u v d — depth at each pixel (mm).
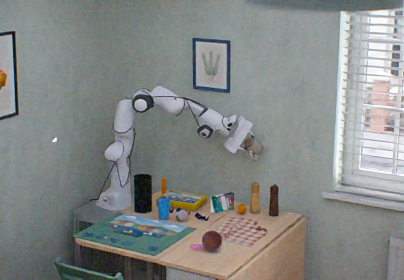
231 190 4637
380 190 4351
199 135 4379
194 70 4559
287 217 4242
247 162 4541
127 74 4818
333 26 4105
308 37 4187
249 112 4462
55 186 4459
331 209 4346
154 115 4788
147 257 3712
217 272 3553
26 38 4086
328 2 1539
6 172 4084
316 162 4327
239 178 4591
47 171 4378
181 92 4655
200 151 4682
